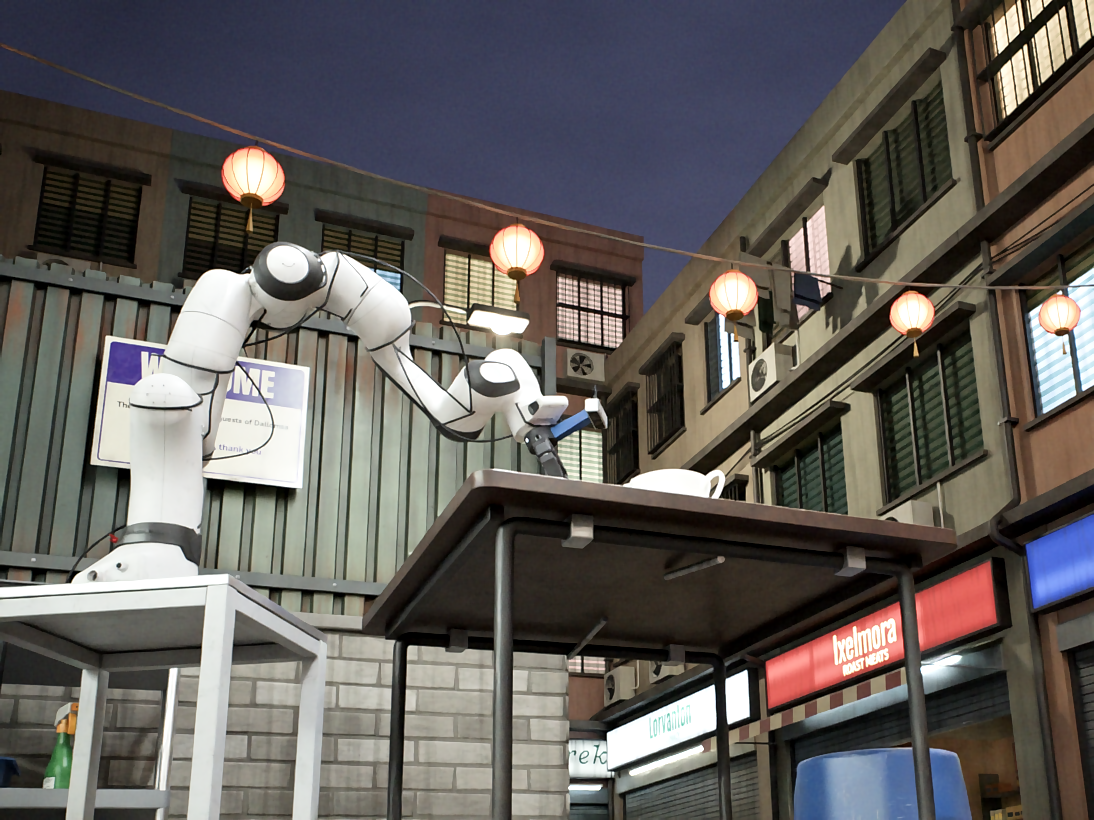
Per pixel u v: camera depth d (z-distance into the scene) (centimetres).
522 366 232.7
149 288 356.2
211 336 202.9
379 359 224.8
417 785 340.5
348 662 341.7
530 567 181.5
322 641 207.2
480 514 158.1
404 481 378.1
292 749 328.4
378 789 335.8
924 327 851.5
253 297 211.3
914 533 176.3
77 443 336.6
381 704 342.4
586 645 226.0
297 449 357.6
